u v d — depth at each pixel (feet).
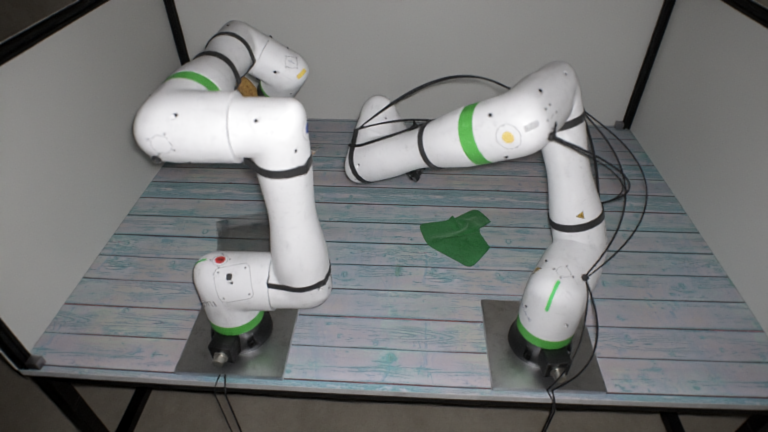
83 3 4.284
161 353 3.909
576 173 3.443
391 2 5.849
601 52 6.093
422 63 6.328
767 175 4.051
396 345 3.963
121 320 4.169
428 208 5.344
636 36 5.935
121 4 5.022
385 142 3.589
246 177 5.826
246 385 3.715
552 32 5.969
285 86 3.887
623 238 4.946
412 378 3.728
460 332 4.058
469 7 5.835
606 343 3.958
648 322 4.118
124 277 4.564
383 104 3.947
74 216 4.421
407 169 3.578
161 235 5.024
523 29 5.967
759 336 3.989
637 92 6.308
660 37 5.829
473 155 3.052
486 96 6.579
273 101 2.598
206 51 3.219
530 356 3.763
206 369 3.735
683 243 4.881
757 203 4.162
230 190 5.625
